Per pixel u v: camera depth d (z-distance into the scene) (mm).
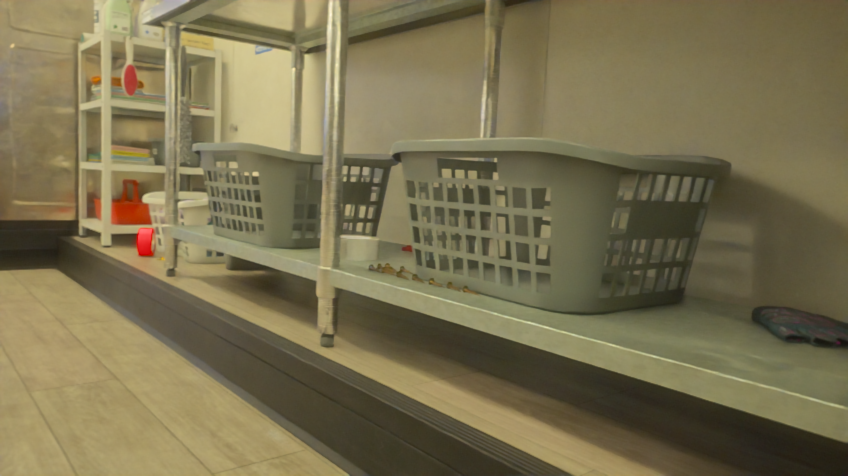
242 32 2164
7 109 2924
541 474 804
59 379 1524
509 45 1647
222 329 1552
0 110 2908
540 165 946
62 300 2384
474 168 1425
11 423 1261
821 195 1103
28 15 2939
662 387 1190
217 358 1583
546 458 856
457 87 1802
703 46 1256
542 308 998
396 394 1072
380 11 1855
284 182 1586
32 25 2952
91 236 3167
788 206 1143
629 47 1380
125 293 2205
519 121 1626
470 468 884
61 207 3096
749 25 1189
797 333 866
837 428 613
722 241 1234
